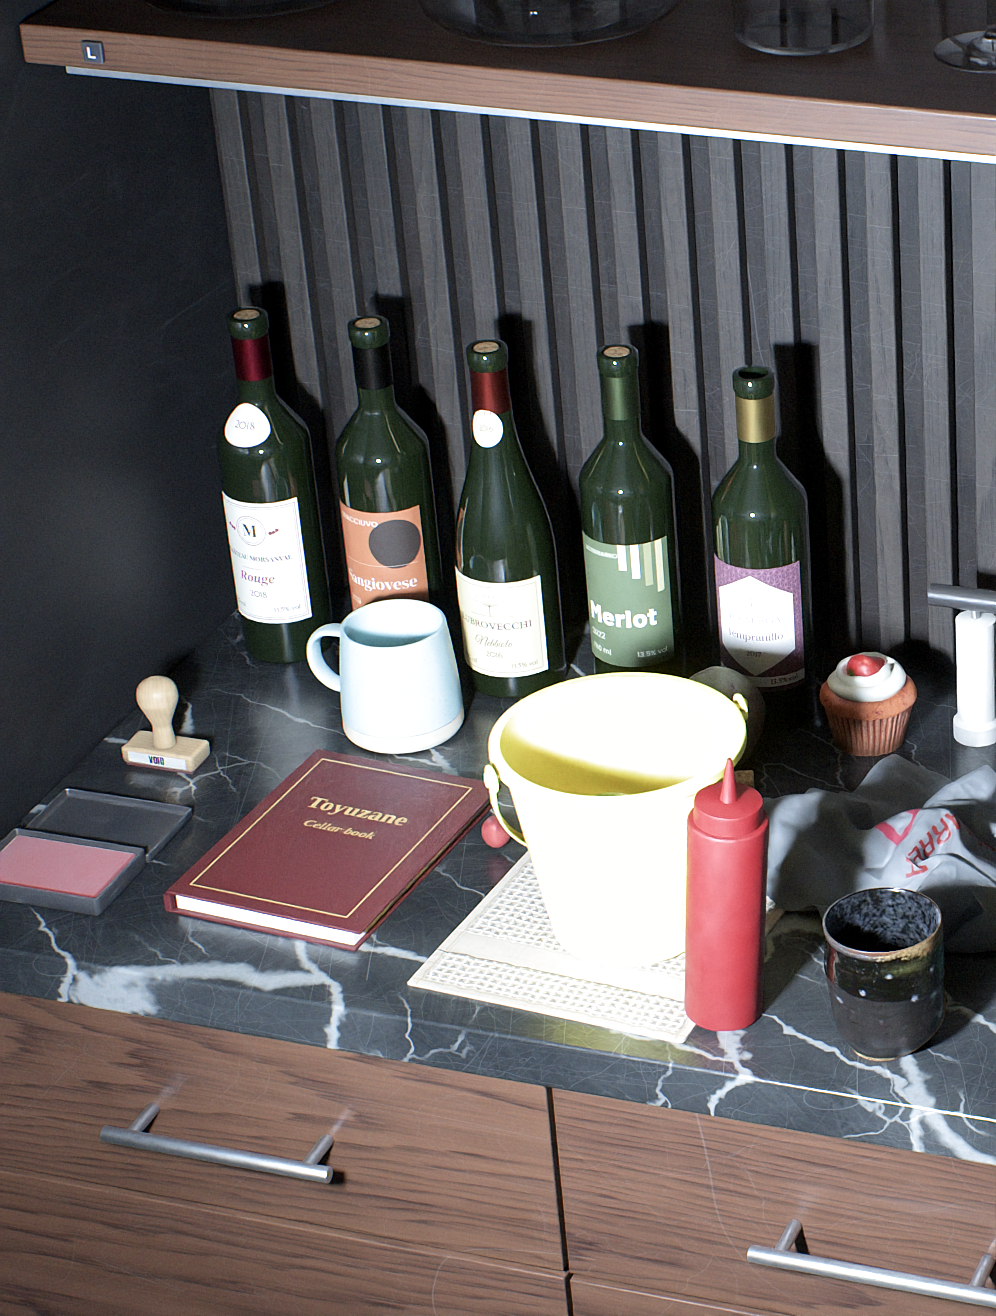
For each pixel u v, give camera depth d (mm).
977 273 2622
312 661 2740
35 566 2607
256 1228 2553
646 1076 2357
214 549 2876
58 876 2534
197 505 2837
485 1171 2456
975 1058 2347
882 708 2666
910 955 2291
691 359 2732
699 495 2793
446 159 2727
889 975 2293
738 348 2715
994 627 2669
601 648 2747
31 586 2606
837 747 2708
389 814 2594
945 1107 2299
